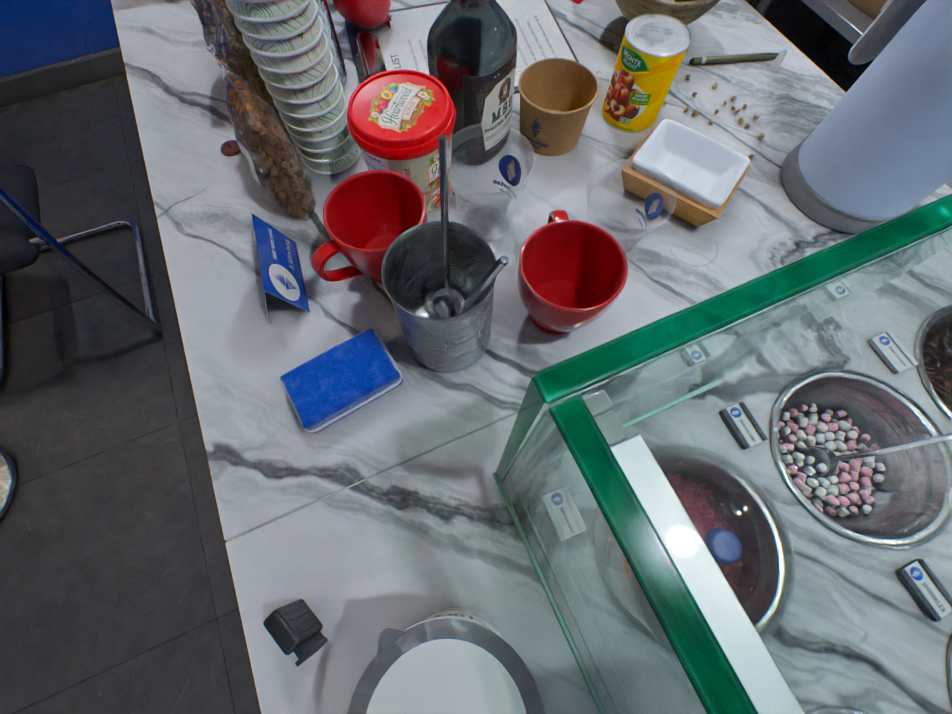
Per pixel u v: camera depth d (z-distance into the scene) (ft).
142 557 3.966
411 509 1.302
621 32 2.127
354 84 1.991
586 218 1.705
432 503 1.308
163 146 1.850
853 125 1.454
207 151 1.839
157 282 5.057
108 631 3.749
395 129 1.386
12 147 5.849
